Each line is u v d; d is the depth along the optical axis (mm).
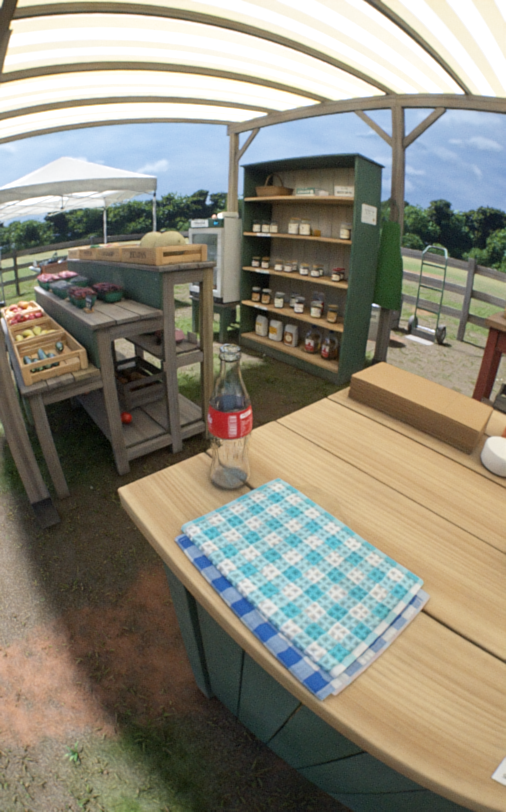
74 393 1411
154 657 908
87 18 681
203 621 485
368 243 2354
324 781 401
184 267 1508
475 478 441
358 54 1269
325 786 414
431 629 246
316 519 373
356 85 1862
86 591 1108
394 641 242
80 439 2007
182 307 5115
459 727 148
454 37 735
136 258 1604
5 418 1099
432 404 551
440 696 182
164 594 1143
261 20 954
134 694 774
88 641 921
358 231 2224
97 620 1004
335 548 336
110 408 1561
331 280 2643
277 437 538
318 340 3012
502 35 513
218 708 761
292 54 1386
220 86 1974
